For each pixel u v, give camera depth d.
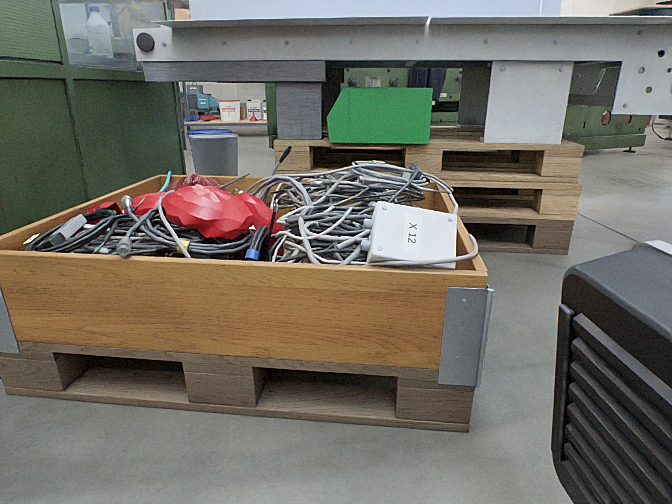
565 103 1.642
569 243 1.772
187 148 4.816
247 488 0.745
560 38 1.534
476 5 1.993
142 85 1.987
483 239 1.899
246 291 0.807
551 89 1.631
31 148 1.177
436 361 0.816
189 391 0.904
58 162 1.305
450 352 0.804
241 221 0.941
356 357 0.831
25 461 0.793
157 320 0.850
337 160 2.106
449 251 0.781
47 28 1.246
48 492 0.733
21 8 1.133
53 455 0.808
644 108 1.583
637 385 0.362
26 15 1.153
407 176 1.324
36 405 0.935
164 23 1.557
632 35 1.506
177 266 0.804
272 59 1.662
